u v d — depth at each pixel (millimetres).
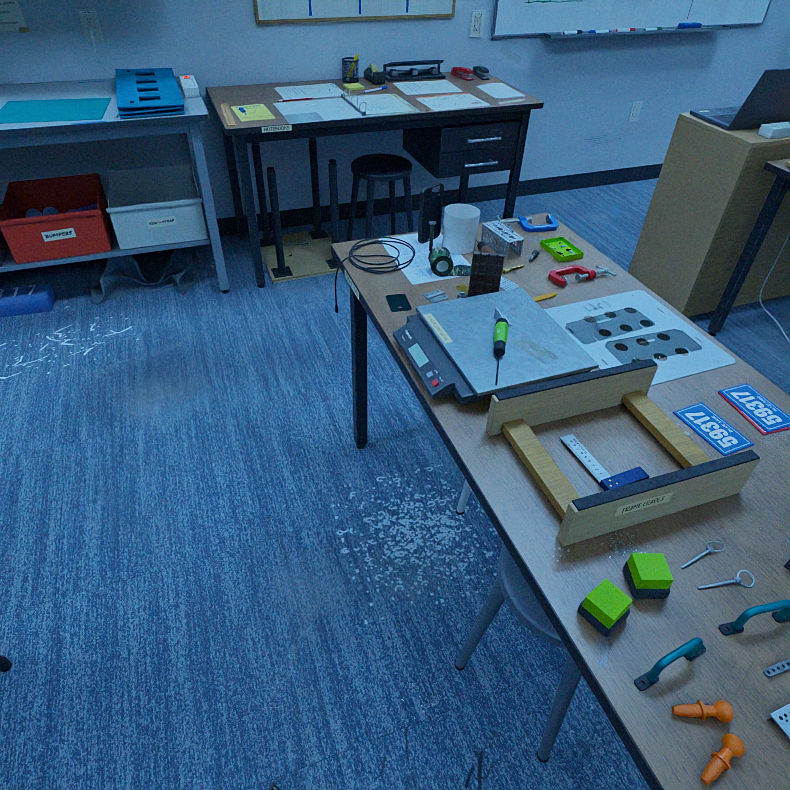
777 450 1020
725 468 872
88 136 2166
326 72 2865
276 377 2294
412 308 1336
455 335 1180
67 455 1961
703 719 675
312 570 1654
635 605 792
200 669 1439
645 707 693
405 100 2631
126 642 1486
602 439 1031
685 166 2391
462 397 1058
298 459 1971
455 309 1253
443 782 1269
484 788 1263
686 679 719
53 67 2486
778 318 2698
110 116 2164
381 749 1315
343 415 2139
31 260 2427
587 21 3138
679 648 703
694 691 708
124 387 2229
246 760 1293
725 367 1196
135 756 1294
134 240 2523
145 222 2491
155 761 1287
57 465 1927
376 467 1952
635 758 666
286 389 2241
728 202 2242
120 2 2428
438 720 1363
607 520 853
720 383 1156
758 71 3732
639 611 785
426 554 1702
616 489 834
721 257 2428
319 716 1364
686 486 868
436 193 3484
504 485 946
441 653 1483
